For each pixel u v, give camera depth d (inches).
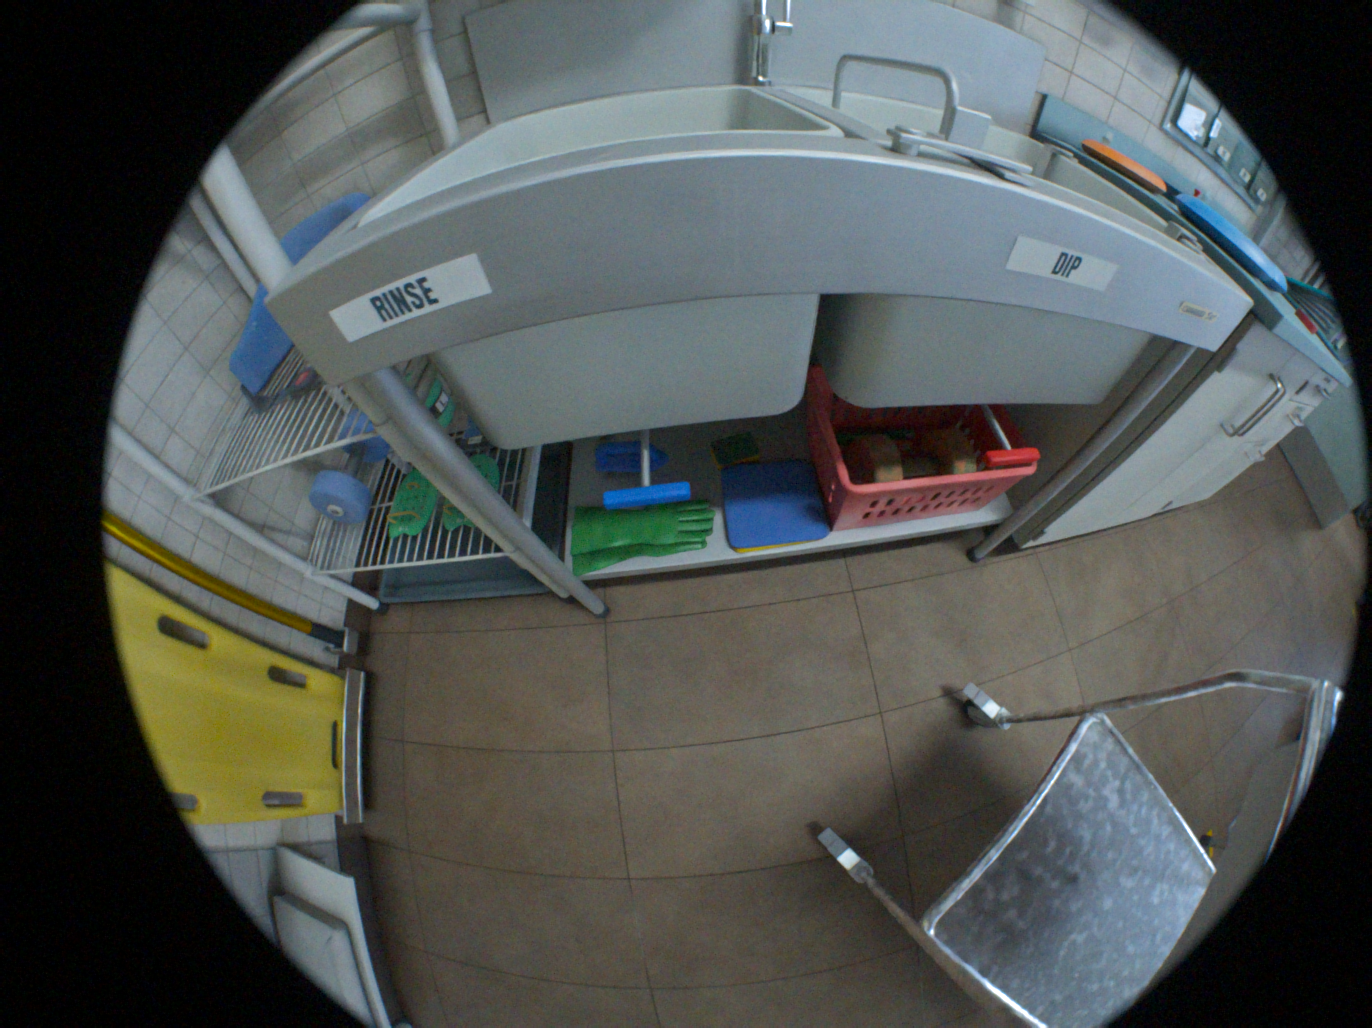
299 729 18.96
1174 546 39.11
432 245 6.69
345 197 14.70
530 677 33.36
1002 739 30.08
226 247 12.12
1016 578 37.92
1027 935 11.62
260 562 20.82
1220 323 9.89
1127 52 9.48
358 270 6.39
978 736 30.46
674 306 12.43
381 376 10.31
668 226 7.85
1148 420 18.56
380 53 9.00
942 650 34.66
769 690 33.38
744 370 15.44
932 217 7.97
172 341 10.21
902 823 27.19
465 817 26.26
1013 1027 4.37
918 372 16.46
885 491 24.89
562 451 43.24
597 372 14.35
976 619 35.97
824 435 29.48
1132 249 7.87
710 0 12.20
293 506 25.51
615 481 34.25
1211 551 38.41
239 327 17.05
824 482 31.76
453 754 29.12
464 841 25.06
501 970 18.59
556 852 25.70
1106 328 13.98
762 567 38.92
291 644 22.88
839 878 25.08
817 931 22.60
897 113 17.54
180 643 10.15
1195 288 8.59
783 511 31.77
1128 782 15.28
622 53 14.68
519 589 35.48
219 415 16.34
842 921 22.97
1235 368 12.34
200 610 13.63
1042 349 15.37
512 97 15.42
